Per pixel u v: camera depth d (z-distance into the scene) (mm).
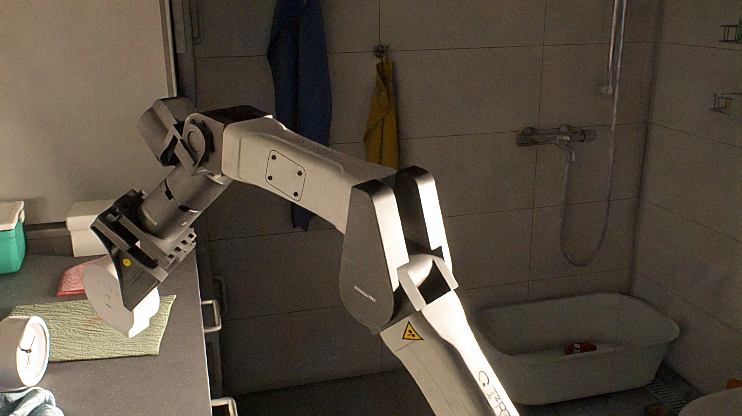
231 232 2334
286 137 679
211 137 706
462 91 2412
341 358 2587
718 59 2275
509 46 2411
